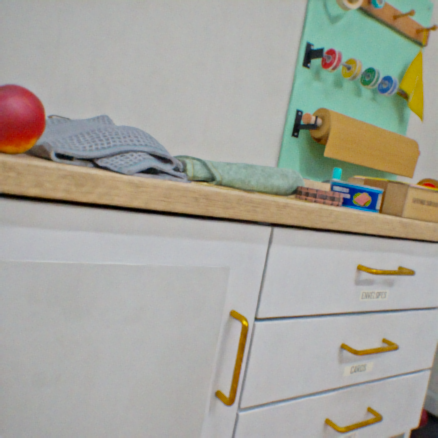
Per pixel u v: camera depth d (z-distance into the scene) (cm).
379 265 64.8
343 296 61.2
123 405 43.8
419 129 161.7
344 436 67.7
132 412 44.5
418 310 74.7
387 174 153.4
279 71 119.5
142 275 42.3
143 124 99.8
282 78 120.5
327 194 61.3
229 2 106.8
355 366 66.0
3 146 36.5
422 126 162.5
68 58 88.2
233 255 48.5
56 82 87.7
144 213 41.6
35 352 37.7
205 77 106.8
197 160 59.7
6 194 83.6
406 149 139.2
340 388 65.9
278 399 57.3
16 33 82.2
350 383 66.1
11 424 37.7
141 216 41.3
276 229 51.6
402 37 144.5
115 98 95.1
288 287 54.5
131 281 41.8
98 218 38.9
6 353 36.4
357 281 62.5
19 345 36.8
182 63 102.6
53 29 85.7
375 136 129.5
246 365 53.3
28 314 36.8
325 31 124.6
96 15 89.7
